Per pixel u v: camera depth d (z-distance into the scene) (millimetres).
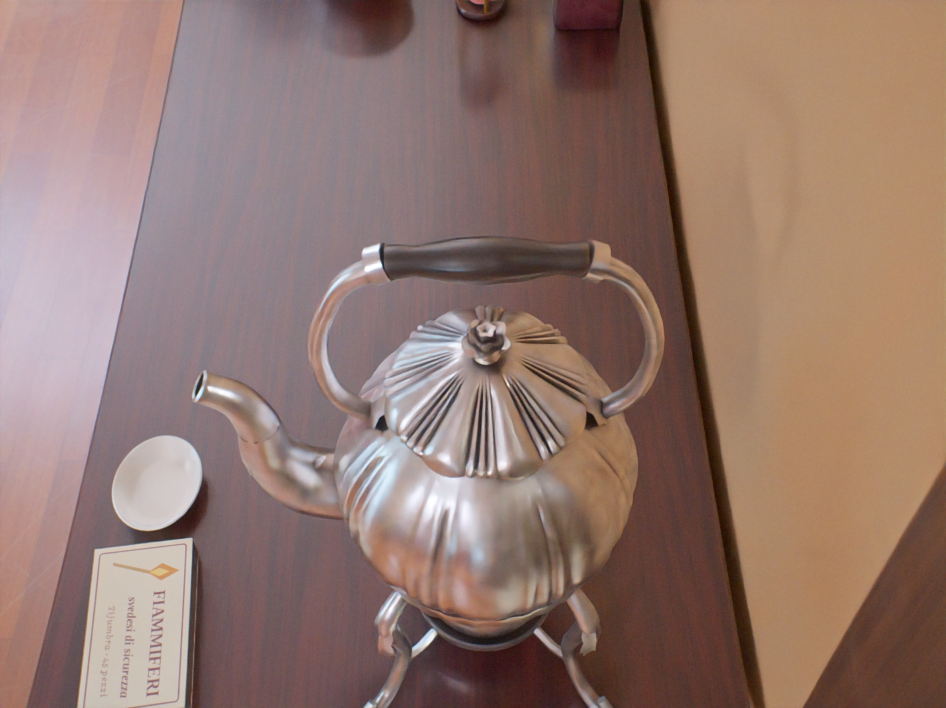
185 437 862
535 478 569
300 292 945
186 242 977
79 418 1784
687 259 990
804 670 666
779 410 704
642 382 574
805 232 647
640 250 971
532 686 749
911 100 497
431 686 750
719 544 809
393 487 578
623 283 513
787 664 701
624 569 797
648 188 1013
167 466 844
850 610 583
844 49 583
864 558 561
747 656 801
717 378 876
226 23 1147
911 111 497
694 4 957
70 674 757
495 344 545
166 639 747
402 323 926
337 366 900
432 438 557
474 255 497
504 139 1051
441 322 601
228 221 992
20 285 1940
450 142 1049
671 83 1063
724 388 853
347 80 1098
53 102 2202
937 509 438
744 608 805
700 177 933
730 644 766
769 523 733
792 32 673
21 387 1818
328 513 642
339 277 513
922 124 485
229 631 773
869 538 553
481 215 995
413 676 753
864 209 553
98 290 1933
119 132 2156
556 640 767
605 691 747
